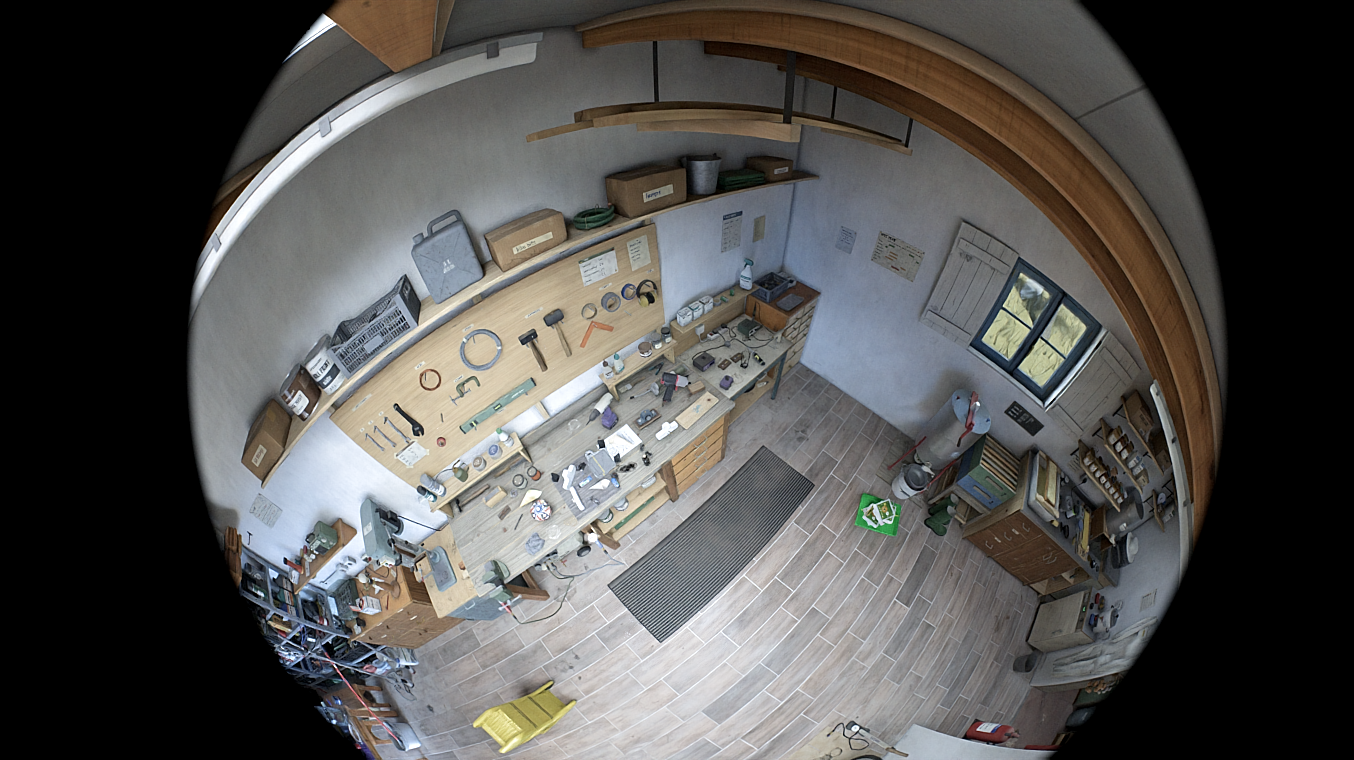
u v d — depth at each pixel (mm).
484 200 876
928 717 742
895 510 2078
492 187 870
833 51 332
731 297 2364
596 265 1429
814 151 1966
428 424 1077
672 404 1976
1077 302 969
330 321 524
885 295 2247
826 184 2081
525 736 518
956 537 1922
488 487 1473
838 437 2785
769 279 2777
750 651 1518
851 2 202
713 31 435
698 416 1891
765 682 1325
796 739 914
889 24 207
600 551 2044
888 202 1796
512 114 734
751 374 2290
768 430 2861
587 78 826
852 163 1813
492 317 1145
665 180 1225
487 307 1102
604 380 1851
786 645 1532
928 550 1901
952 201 1418
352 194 410
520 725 585
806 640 1544
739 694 1264
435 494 1211
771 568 1979
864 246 2159
